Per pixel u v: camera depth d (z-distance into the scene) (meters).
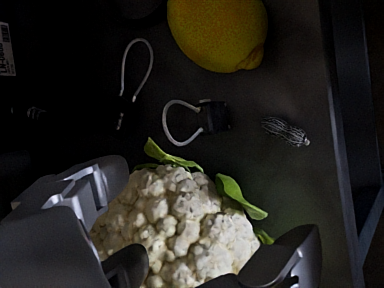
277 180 0.391
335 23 1.009
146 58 0.444
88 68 0.482
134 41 0.439
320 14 0.358
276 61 0.379
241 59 0.344
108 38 0.464
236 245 0.321
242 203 0.318
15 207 0.182
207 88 0.414
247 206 0.322
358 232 0.685
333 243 0.373
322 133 0.367
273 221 0.397
